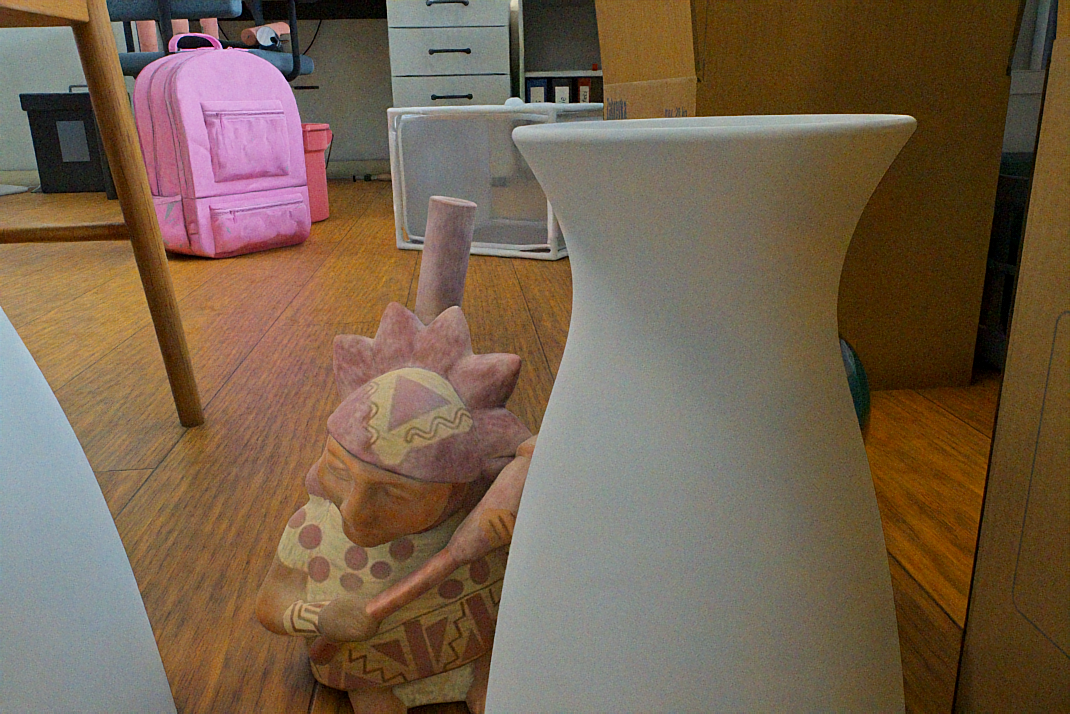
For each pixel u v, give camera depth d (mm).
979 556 388
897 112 834
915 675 472
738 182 195
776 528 219
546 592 244
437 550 435
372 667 446
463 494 436
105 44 753
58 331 1247
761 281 212
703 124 285
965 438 791
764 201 199
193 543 633
